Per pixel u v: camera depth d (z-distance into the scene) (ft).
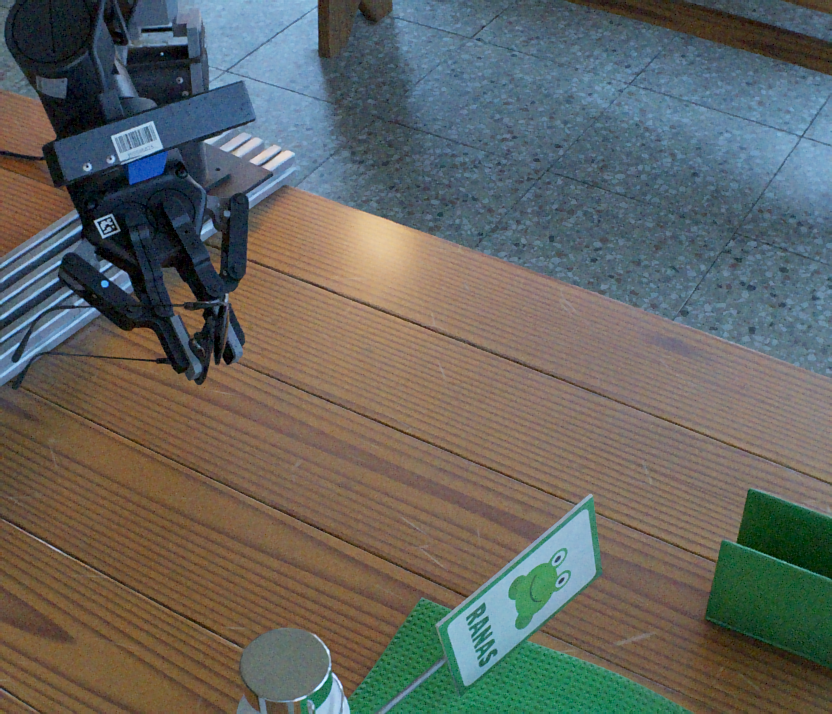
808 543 3.257
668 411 3.876
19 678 3.212
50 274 4.204
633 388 3.947
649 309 8.006
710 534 3.536
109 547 3.521
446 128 9.458
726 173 9.045
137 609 3.371
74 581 3.436
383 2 10.584
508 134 9.397
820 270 8.276
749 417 3.854
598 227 8.600
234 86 2.673
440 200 8.827
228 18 10.710
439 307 4.222
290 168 4.716
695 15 8.833
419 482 3.685
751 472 3.697
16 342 3.968
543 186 8.934
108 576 3.457
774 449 3.760
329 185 8.967
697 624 3.322
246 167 4.585
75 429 3.843
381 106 9.681
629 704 3.143
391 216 8.703
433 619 3.335
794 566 3.072
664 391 3.937
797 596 3.115
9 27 2.610
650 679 3.211
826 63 8.531
